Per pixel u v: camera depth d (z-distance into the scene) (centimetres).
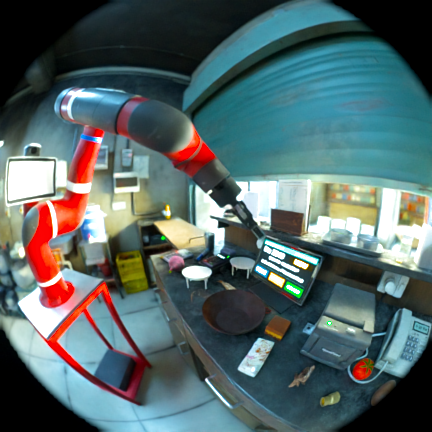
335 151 51.3
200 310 40.8
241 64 73.4
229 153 115.4
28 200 20.2
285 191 59.9
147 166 172.8
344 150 47.4
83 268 136.1
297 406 7.9
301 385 13.0
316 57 37.9
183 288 51.9
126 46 69.8
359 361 10.4
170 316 62.9
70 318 25.0
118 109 16.2
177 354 84.7
